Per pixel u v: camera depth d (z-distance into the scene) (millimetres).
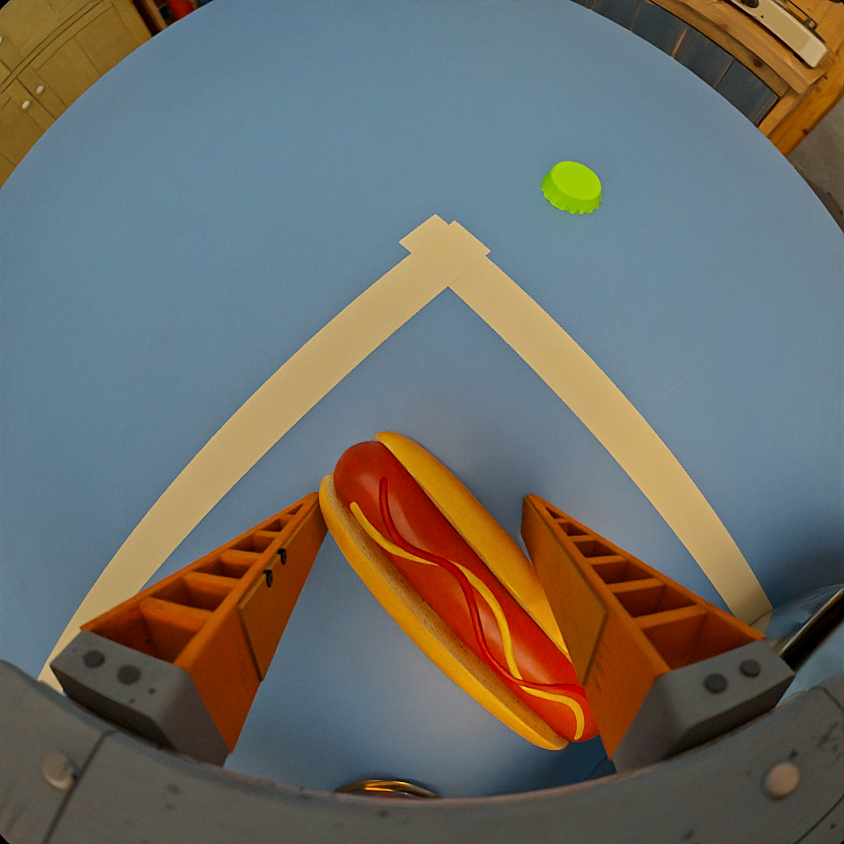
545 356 154
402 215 163
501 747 135
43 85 459
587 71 177
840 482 143
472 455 150
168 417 154
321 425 153
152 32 758
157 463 152
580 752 133
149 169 173
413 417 152
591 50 181
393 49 180
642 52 183
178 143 175
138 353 158
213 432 153
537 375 153
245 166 169
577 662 76
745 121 175
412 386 154
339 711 139
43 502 151
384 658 142
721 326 155
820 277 158
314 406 154
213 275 162
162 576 146
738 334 154
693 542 144
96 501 151
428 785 133
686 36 271
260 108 175
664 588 73
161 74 191
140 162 175
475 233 161
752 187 166
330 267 160
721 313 155
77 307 163
